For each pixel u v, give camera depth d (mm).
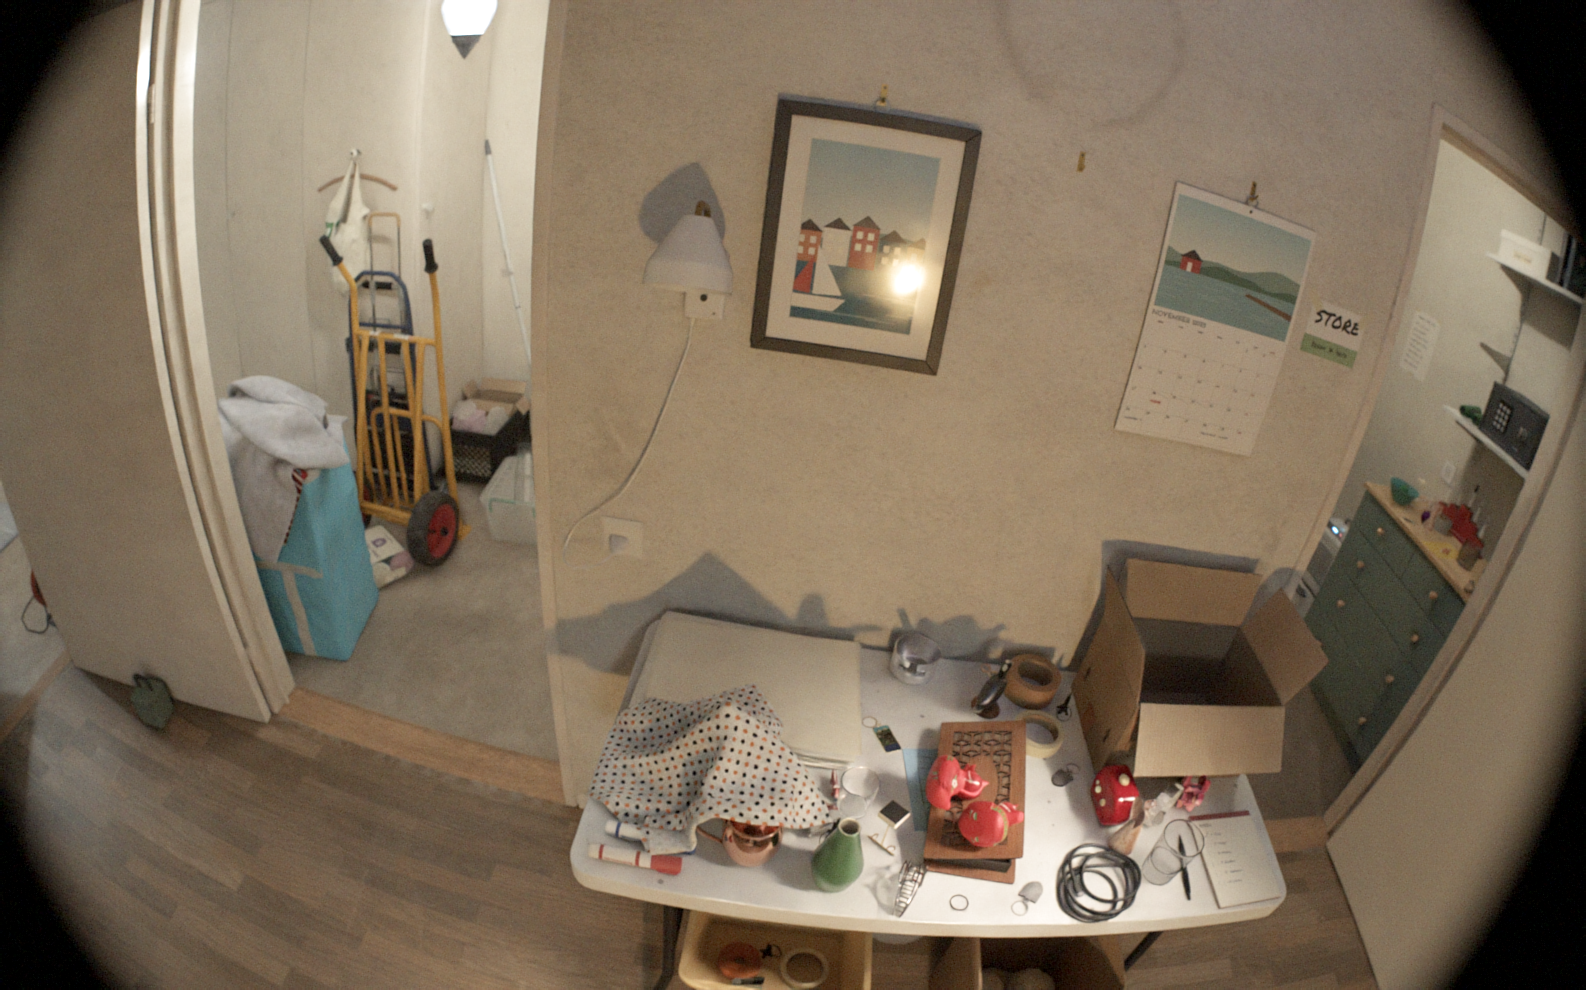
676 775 1100
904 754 1242
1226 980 1425
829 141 1039
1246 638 1295
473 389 3329
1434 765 1403
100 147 999
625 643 1564
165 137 1104
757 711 1162
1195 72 920
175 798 1501
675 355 1248
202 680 1753
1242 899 944
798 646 1414
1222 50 891
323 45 2216
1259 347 1113
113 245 1119
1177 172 1006
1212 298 1087
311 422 1881
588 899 1620
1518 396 1615
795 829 1086
